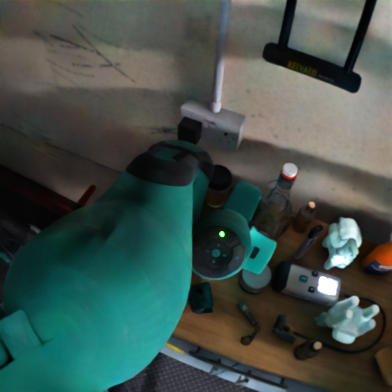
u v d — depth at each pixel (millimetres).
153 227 207
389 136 605
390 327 658
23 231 778
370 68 517
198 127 758
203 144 889
